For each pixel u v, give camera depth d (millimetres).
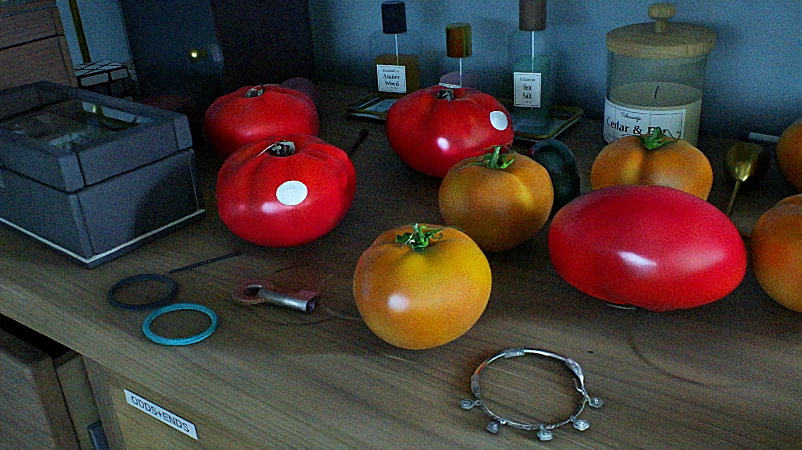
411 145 622
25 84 725
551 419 375
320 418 386
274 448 412
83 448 619
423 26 877
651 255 398
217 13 764
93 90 838
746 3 674
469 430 371
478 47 846
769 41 675
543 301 471
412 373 415
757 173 581
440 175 630
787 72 676
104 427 612
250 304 483
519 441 362
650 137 533
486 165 519
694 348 419
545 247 533
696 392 386
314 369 423
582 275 424
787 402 375
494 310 465
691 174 510
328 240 564
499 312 463
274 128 649
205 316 480
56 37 743
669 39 609
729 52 698
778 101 690
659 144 522
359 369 421
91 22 1243
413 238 418
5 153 559
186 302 497
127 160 546
